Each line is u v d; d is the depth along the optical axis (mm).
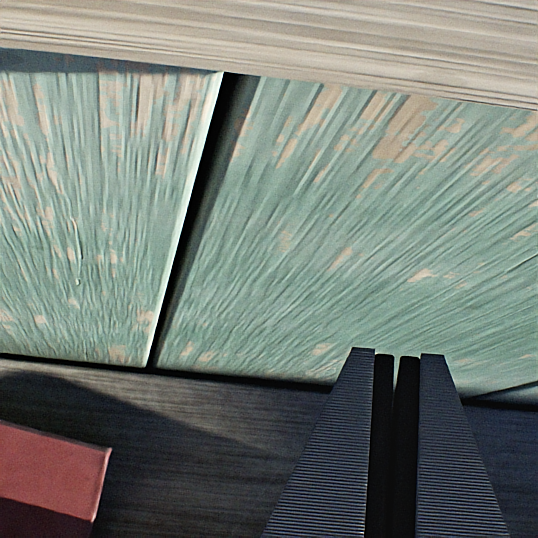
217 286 338
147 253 296
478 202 221
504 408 603
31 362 580
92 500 523
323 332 411
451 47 80
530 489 596
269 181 220
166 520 576
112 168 218
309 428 589
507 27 76
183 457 581
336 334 413
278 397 590
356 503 118
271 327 410
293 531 115
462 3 73
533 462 599
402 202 226
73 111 186
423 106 171
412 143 189
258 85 169
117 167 217
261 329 417
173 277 390
